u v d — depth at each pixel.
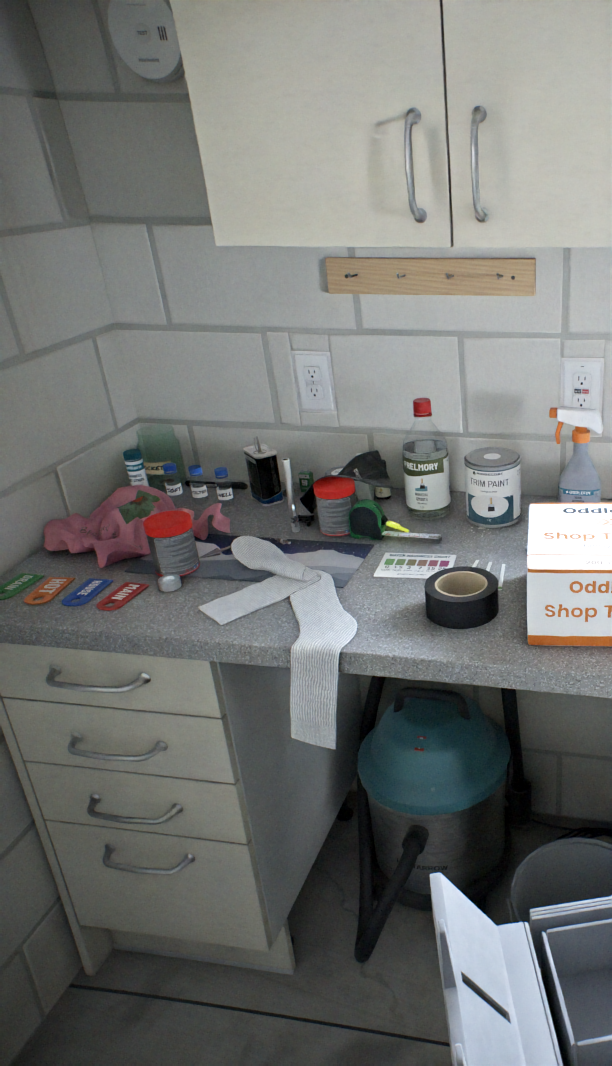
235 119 1.232
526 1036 0.572
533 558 1.191
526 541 1.536
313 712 1.273
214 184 1.279
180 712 1.399
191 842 1.541
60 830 1.594
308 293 1.647
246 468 1.853
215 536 1.584
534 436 1.691
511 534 1.565
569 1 1.090
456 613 1.259
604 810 2.101
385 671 1.227
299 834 1.746
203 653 1.278
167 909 1.643
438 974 1.756
